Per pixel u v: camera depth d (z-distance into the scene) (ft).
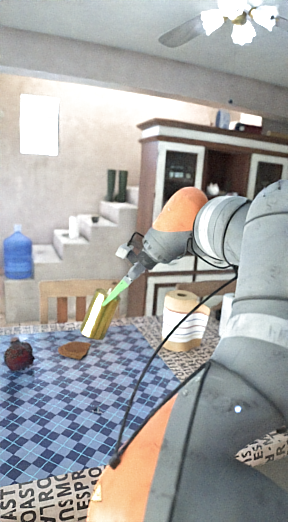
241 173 10.915
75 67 8.676
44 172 12.072
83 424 3.171
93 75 8.886
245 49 8.367
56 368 4.087
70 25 7.706
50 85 11.457
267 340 1.214
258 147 10.537
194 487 0.960
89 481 2.541
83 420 3.225
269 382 1.139
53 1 6.590
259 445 3.037
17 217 12.092
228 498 0.927
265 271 1.374
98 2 6.560
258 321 1.281
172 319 4.675
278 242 1.386
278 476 3.795
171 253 2.823
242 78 10.486
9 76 10.929
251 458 2.966
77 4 6.681
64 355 4.356
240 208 2.055
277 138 10.457
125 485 1.039
